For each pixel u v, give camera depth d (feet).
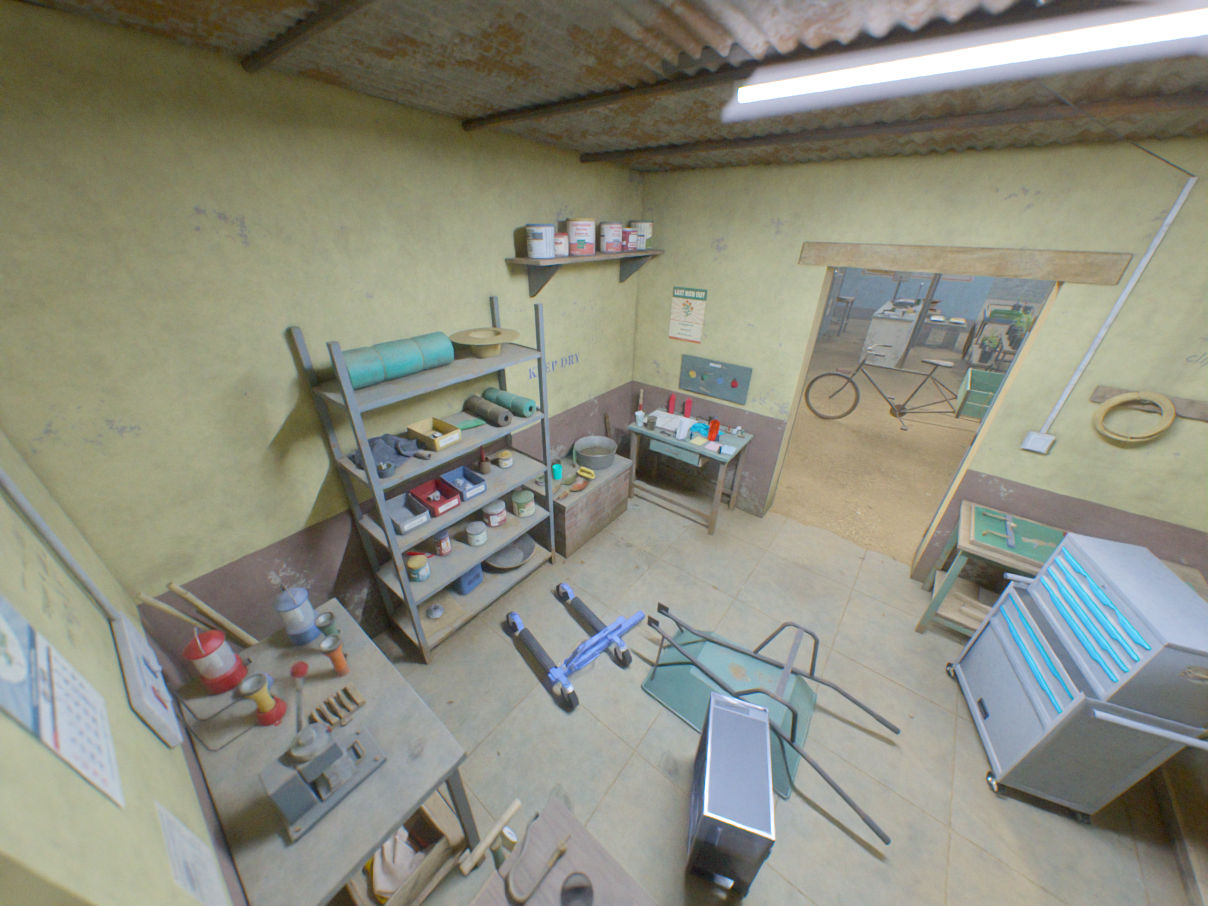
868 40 3.519
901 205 7.694
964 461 9.154
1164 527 7.101
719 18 3.302
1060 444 7.540
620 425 13.483
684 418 12.001
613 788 6.320
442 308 7.446
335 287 6.054
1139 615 4.860
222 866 3.294
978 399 13.558
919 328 27.852
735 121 6.104
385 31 3.828
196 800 3.570
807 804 6.153
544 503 10.282
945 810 6.091
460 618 8.533
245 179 4.968
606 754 6.724
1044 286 43.778
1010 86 4.371
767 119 5.882
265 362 5.690
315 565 7.131
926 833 5.860
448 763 4.191
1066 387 7.211
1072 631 5.727
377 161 5.959
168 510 5.386
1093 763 5.460
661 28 3.500
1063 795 5.857
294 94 5.063
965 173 7.036
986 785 6.363
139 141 4.270
